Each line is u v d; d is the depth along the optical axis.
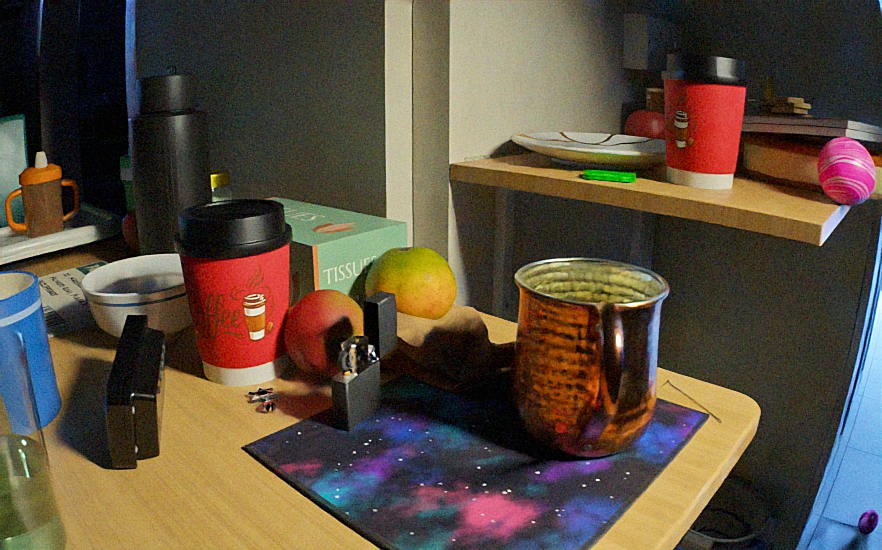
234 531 0.293
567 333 0.332
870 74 0.812
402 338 0.438
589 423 0.308
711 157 0.543
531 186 0.614
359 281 0.575
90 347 0.497
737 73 0.520
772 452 1.086
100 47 2.849
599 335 0.326
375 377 0.402
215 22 0.879
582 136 0.786
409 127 0.703
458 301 0.742
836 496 1.363
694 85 0.526
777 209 0.476
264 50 0.803
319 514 0.311
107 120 2.705
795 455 1.052
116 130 2.651
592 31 0.841
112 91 2.973
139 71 1.115
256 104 0.841
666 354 1.213
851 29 0.812
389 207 0.707
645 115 0.791
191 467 0.344
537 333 0.346
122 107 3.042
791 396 1.042
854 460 1.504
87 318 0.556
